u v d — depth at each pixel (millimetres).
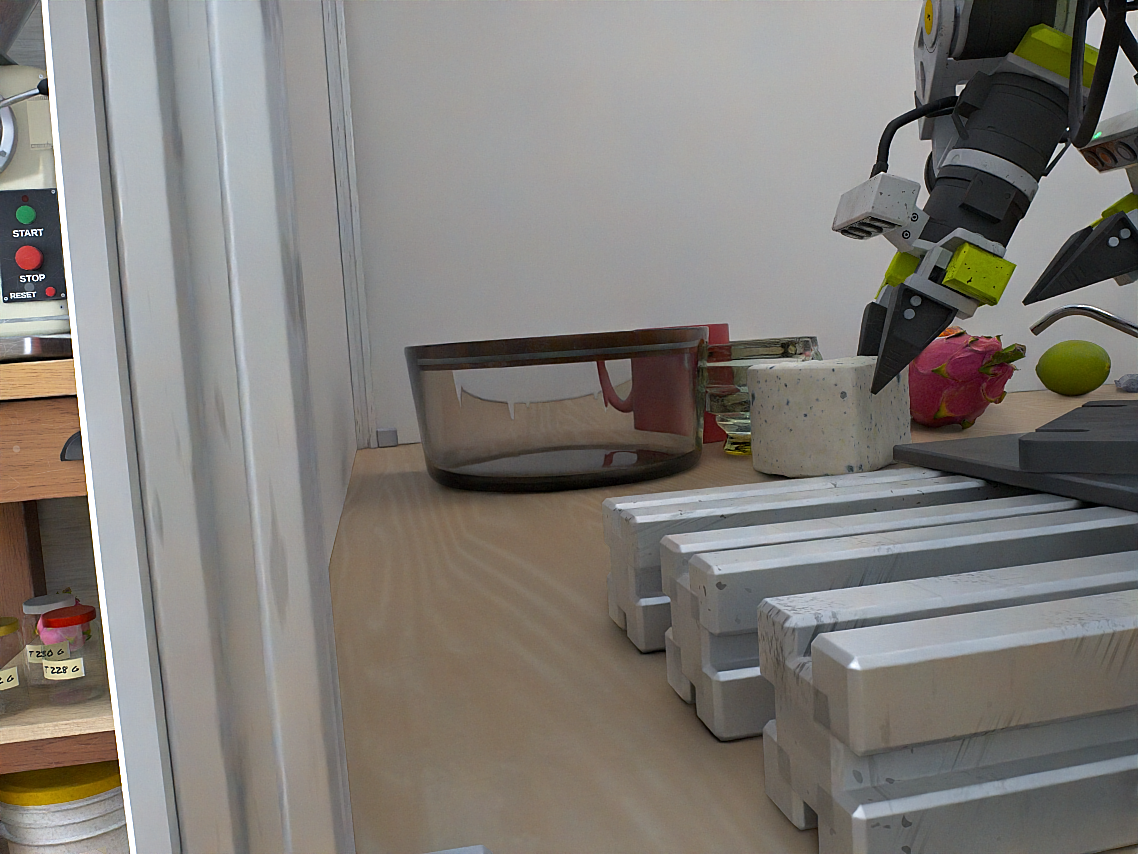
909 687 150
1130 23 1105
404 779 210
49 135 1297
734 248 1032
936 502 296
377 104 954
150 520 116
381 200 961
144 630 117
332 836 123
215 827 120
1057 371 995
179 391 116
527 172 986
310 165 536
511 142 981
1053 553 229
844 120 1046
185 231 118
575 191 997
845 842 155
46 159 1300
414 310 974
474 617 334
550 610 337
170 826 119
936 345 767
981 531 230
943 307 538
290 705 121
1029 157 562
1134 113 564
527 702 251
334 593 381
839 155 1048
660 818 185
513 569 402
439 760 219
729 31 1016
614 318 1013
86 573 1685
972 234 513
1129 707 159
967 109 586
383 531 507
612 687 258
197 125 119
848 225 600
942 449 332
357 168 955
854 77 1045
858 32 1043
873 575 221
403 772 214
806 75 1035
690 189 1019
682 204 1019
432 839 183
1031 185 566
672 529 281
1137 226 549
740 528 253
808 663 169
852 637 159
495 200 982
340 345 757
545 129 987
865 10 1043
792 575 217
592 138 996
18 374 1078
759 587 216
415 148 964
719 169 1024
